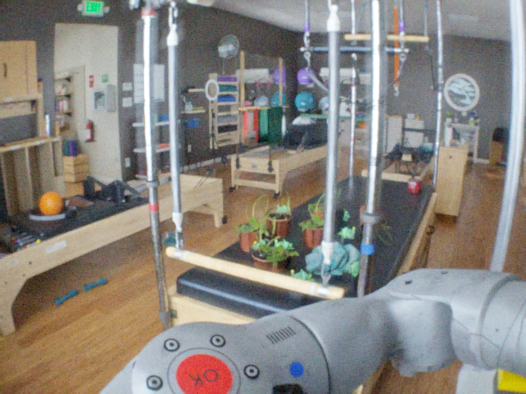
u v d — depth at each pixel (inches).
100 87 200.45
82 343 74.15
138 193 113.77
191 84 244.93
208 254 123.01
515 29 17.74
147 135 44.24
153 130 44.39
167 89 226.48
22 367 63.06
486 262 111.97
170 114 41.88
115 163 217.13
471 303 8.25
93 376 64.35
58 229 85.90
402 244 62.50
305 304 44.87
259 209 170.00
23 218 91.89
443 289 9.24
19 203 149.88
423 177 153.21
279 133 347.68
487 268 107.68
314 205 72.44
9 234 90.23
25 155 137.31
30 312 83.35
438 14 92.20
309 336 8.17
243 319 46.40
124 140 203.97
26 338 72.77
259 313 45.71
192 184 150.35
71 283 100.19
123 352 72.77
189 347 7.00
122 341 76.45
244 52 291.82
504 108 287.28
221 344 7.23
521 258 112.82
